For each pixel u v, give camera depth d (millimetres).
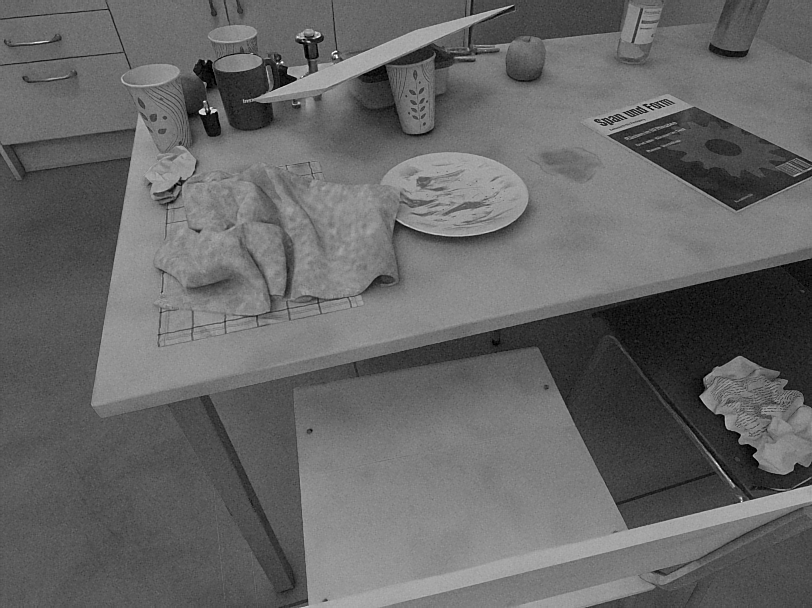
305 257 597
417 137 846
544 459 770
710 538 419
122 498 1187
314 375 1431
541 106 925
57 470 1234
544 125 876
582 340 1521
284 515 1161
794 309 985
